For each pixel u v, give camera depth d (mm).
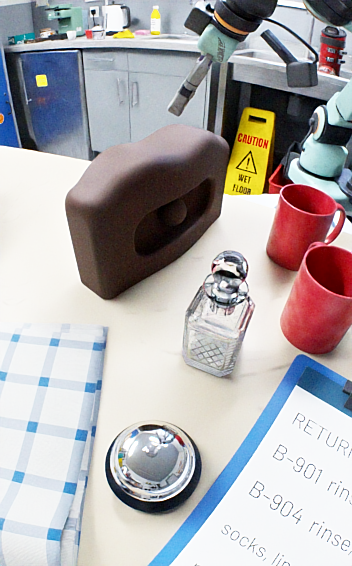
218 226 519
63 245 478
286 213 403
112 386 322
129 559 207
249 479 254
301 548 207
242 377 333
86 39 1652
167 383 327
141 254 410
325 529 217
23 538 188
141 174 327
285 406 304
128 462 228
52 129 2126
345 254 335
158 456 229
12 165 684
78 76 1746
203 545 214
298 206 459
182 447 241
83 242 354
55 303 398
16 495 226
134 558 208
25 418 284
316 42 1512
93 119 1963
